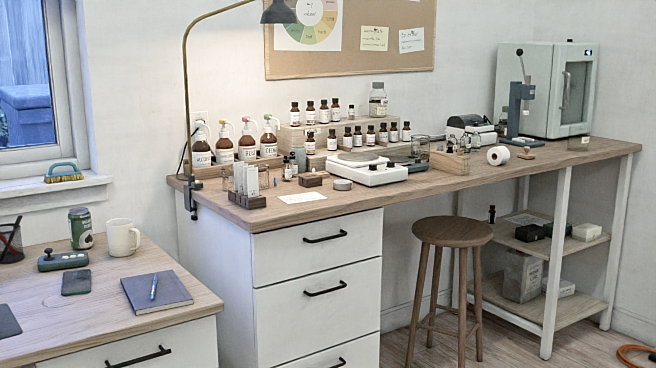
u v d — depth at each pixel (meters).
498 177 2.123
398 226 2.787
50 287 1.588
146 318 1.423
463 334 2.386
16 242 1.882
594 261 2.931
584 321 2.965
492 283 3.048
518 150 2.492
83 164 2.045
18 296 1.534
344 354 1.927
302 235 1.736
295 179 2.037
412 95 2.667
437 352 2.698
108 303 1.499
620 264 2.819
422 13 2.584
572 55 2.607
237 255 1.747
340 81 2.438
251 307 1.721
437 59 2.704
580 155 2.398
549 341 2.594
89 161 2.054
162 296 1.506
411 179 2.034
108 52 1.917
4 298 1.522
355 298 1.902
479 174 2.099
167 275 1.632
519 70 2.738
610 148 2.533
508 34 2.929
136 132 2.022
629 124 2.685
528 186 3.144
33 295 1.540
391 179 1.966
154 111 2.042
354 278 1.881
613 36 2.685
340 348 1.911
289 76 2.289
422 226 2.446
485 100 2.935
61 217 1.944
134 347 1.430
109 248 1.799
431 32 2.635
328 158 2.097
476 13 2.779
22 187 1.829
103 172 1.989
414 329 2.496
